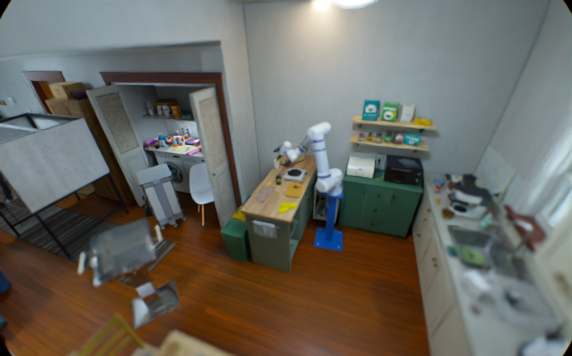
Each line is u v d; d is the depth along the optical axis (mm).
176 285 2755
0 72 4134
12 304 2575
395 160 2946
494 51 2237
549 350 848
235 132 3074
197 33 1989
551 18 1899
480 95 2454
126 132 3600
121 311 2501
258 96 3322
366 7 2396
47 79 3741
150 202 3176
